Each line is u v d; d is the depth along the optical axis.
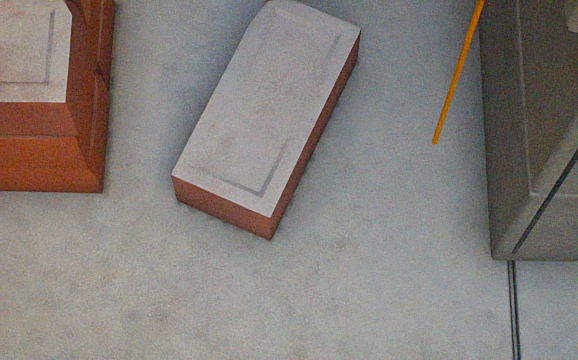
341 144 1.235
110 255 1.196
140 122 1.246
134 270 1.190
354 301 1.177
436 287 1.181
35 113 1.028
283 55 1.191
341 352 1.159
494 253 1.171
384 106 1.249
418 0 1.292
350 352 1.159
